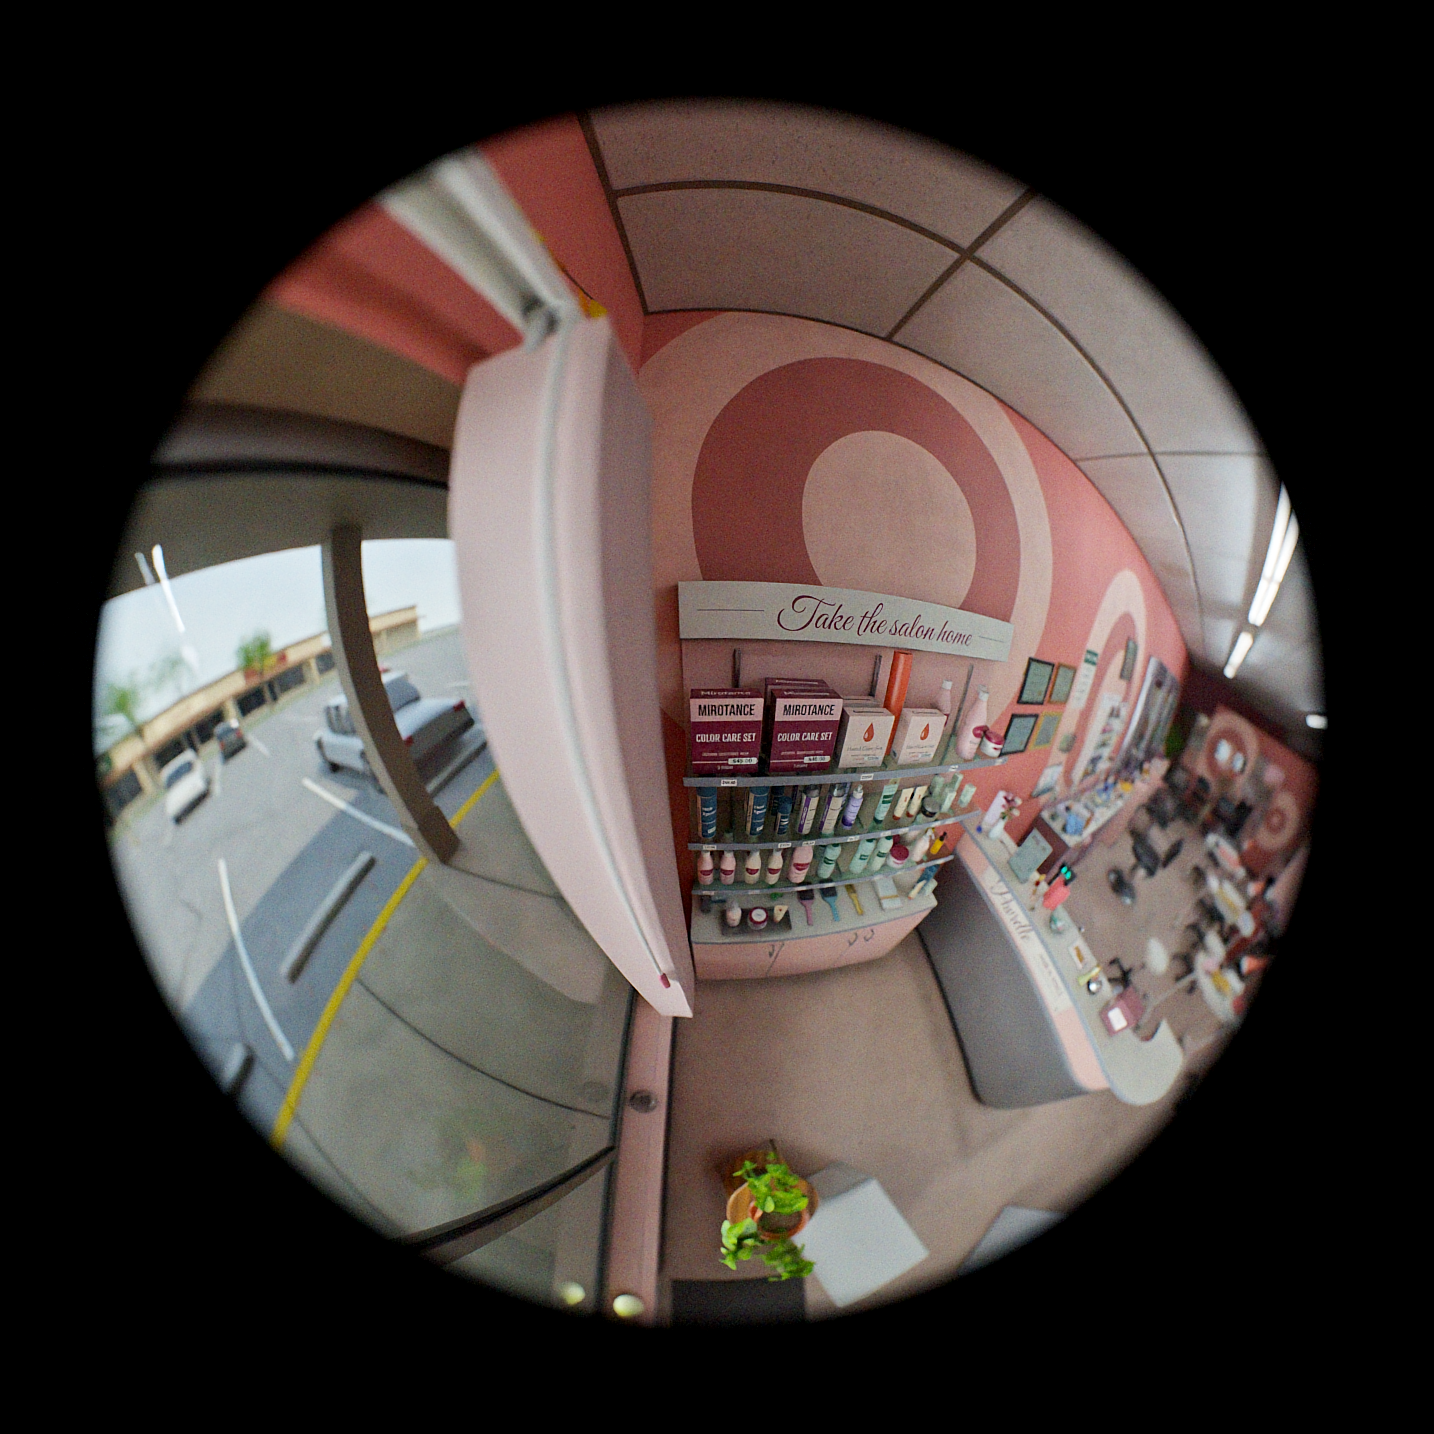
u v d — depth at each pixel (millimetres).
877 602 696
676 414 542
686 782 743
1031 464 424
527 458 128
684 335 396
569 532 153
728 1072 793
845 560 718
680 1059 867
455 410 109
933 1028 751
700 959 1121
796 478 624
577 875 301
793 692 704
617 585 217
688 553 726
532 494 141
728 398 516
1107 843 1152
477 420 104
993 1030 421
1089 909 763
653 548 719
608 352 98
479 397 93
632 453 208
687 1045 952
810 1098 582
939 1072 462
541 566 148
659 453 598
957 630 710
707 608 720
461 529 143
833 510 657
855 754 744
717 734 709
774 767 751
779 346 409
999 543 621
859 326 301
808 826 858
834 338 365
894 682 721
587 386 105
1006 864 826
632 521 239
